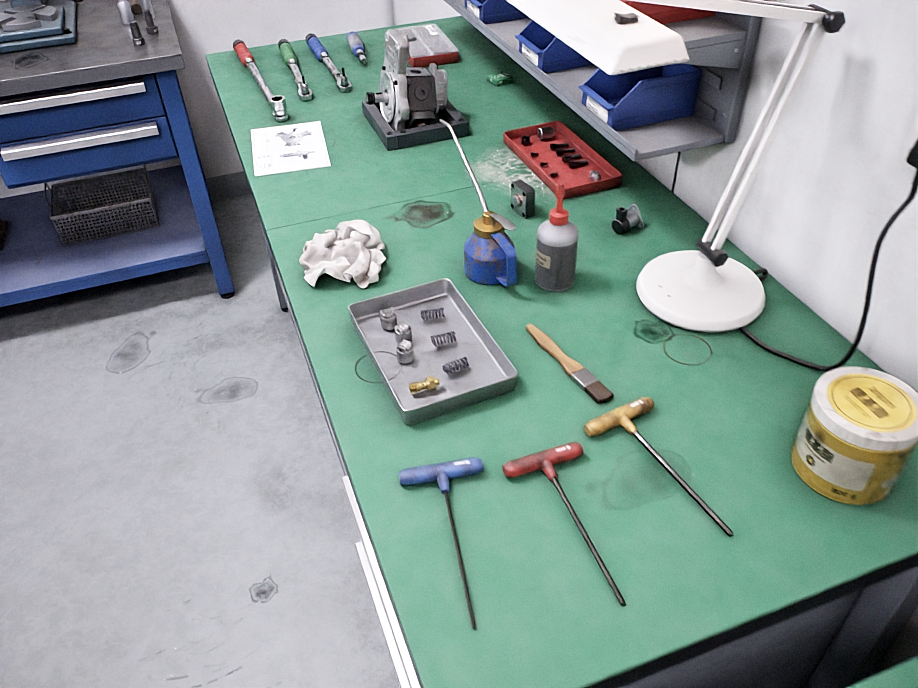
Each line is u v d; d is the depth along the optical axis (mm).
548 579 812
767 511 870
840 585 805
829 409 837
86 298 2590
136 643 1647
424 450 953
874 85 943
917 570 965
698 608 782
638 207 1373
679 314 1104
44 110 2019
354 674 1583
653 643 755
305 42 2052
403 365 1071
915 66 884
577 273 1226
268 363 2317
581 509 879
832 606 1077
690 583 804
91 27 2190
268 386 2241
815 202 1085
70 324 2486
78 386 2262
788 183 1126
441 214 1373
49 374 2305
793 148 1099
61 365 2335
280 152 1567
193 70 2737
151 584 1755
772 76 1102
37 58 2013
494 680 732
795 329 1108
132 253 2437
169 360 2339
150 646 1641
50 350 2390
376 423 990
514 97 1748
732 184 1066
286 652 1623
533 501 889
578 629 768
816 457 867
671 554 831
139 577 1769
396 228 1342
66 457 2053
